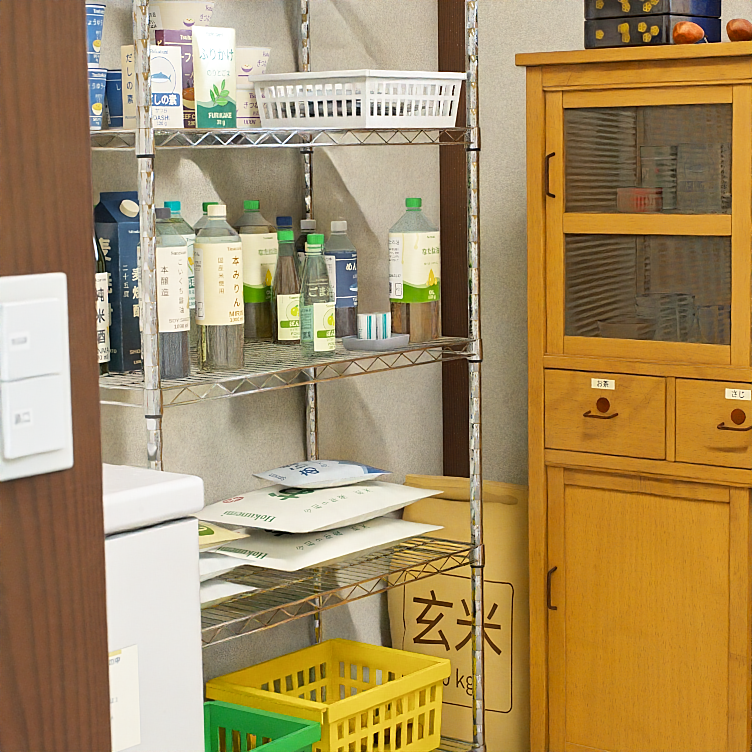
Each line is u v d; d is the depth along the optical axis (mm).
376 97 3290
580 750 3611
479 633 3627
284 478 3462
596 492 3531
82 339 1152
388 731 3594
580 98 3453
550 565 3607
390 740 3523
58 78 1123
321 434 3920
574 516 3568
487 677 3870
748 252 3272
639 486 3464
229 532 3130
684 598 3435
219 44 3063
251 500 3440
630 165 3410
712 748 3433
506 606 3841
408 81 3353
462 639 3897
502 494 3910
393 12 4019
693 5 3480
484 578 3869
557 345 3543
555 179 3505
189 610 2770
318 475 3460
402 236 3475
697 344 3356
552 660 3629
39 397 1111
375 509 3455
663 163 3368
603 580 3542
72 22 1128
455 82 3465
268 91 3404
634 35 3471
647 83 3355
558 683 3626
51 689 1150
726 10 3708
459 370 4210
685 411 3376
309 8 3742
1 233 1096
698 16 3501
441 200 4190
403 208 4092
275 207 3760
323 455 3930
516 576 3836
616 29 3497
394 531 3524
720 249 3315
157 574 2712
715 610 3397
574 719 3618
